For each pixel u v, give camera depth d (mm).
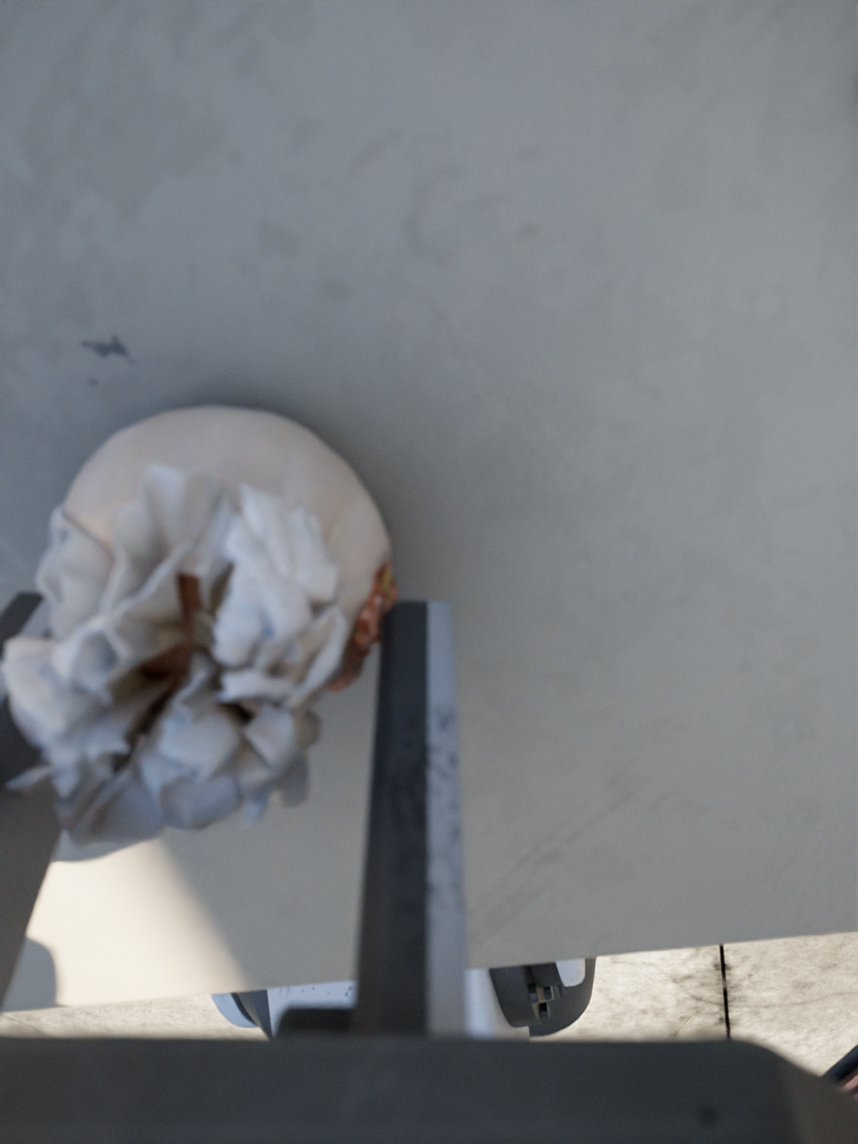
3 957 90
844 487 120
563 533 125
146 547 82
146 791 91
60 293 106
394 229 102
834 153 97
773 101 94
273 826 161
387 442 117
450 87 93
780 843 162
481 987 356
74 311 107
